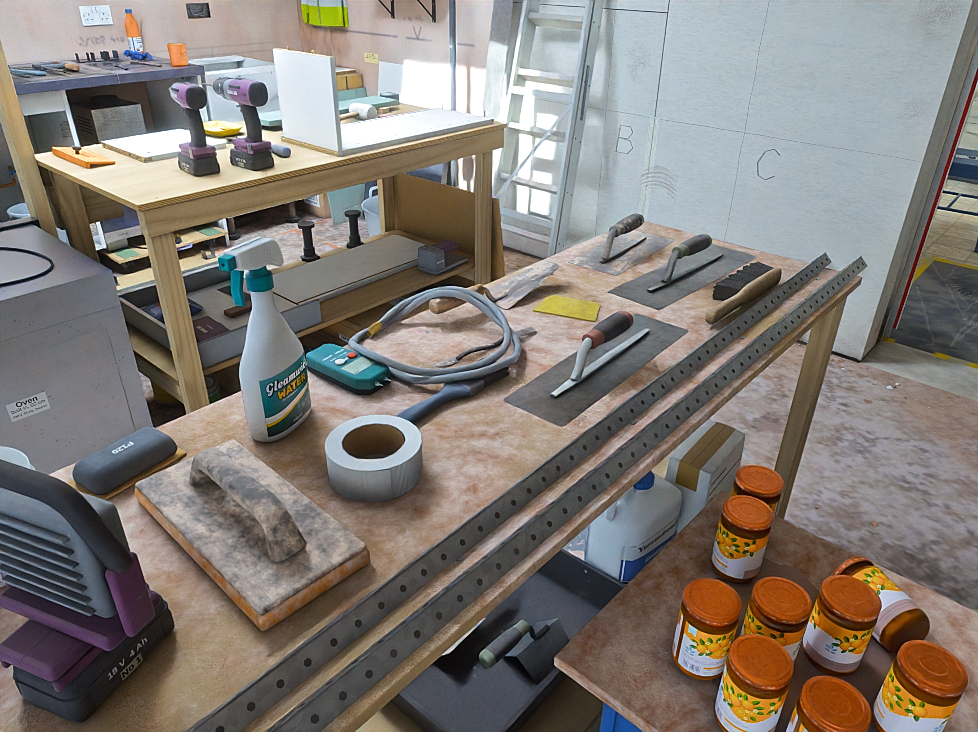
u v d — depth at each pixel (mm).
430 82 3822
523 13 3152
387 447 951
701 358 1184
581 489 880
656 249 1637
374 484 860
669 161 3109
